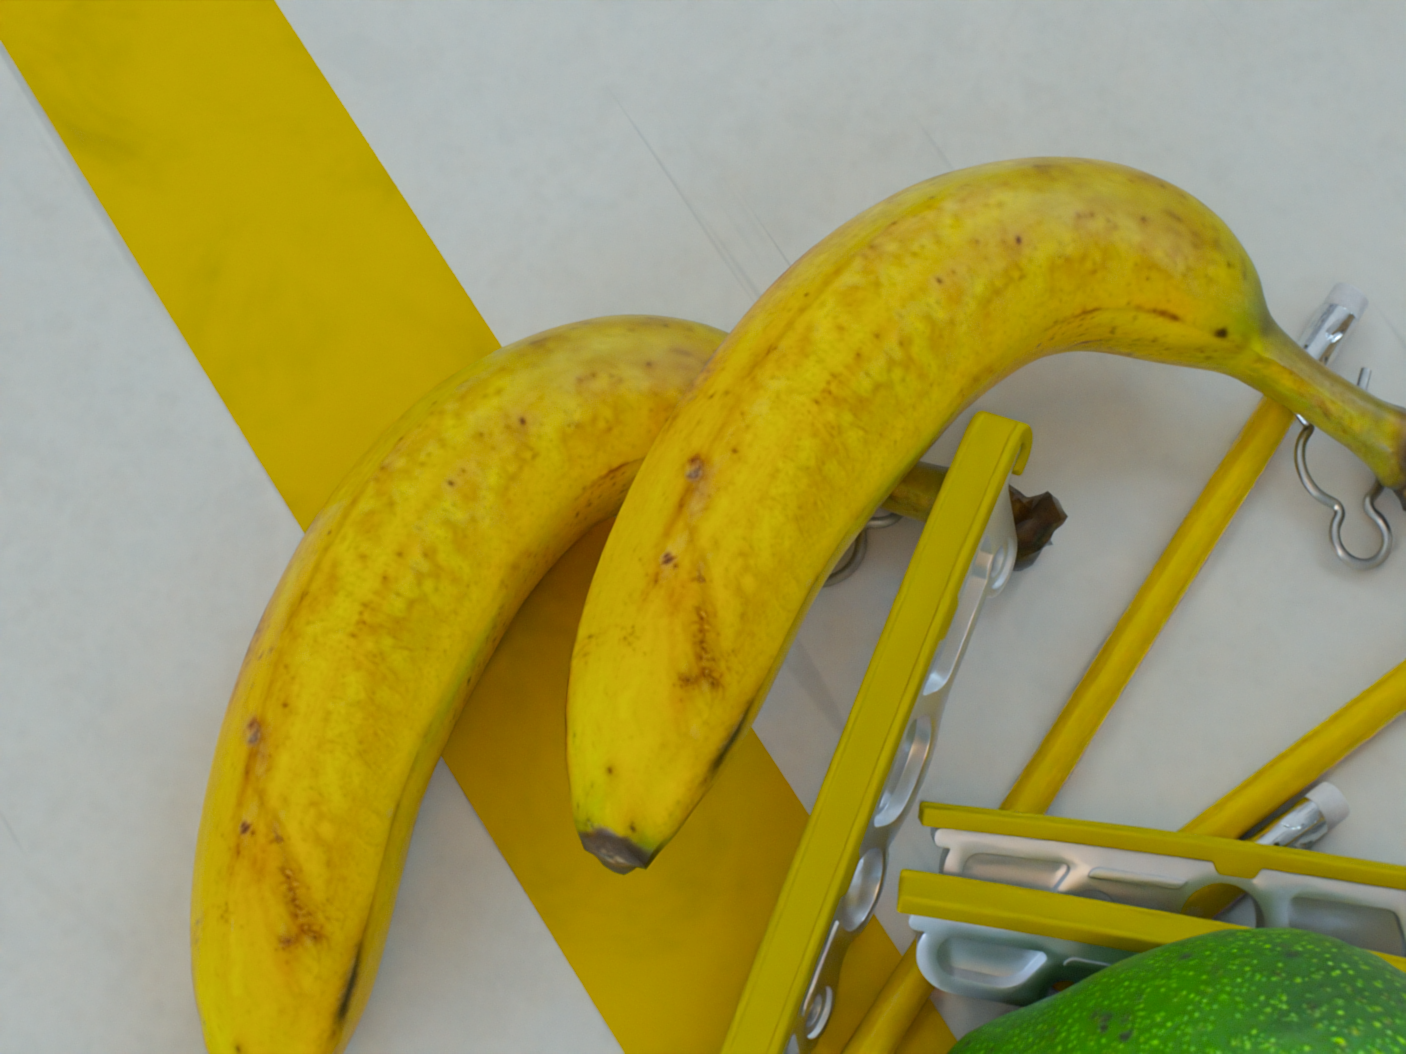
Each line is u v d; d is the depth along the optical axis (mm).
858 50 628
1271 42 629
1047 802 565
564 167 618
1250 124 623
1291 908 549
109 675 579
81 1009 556
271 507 592
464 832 569
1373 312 607
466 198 616
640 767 527
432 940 561
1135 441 597
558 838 567
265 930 531
